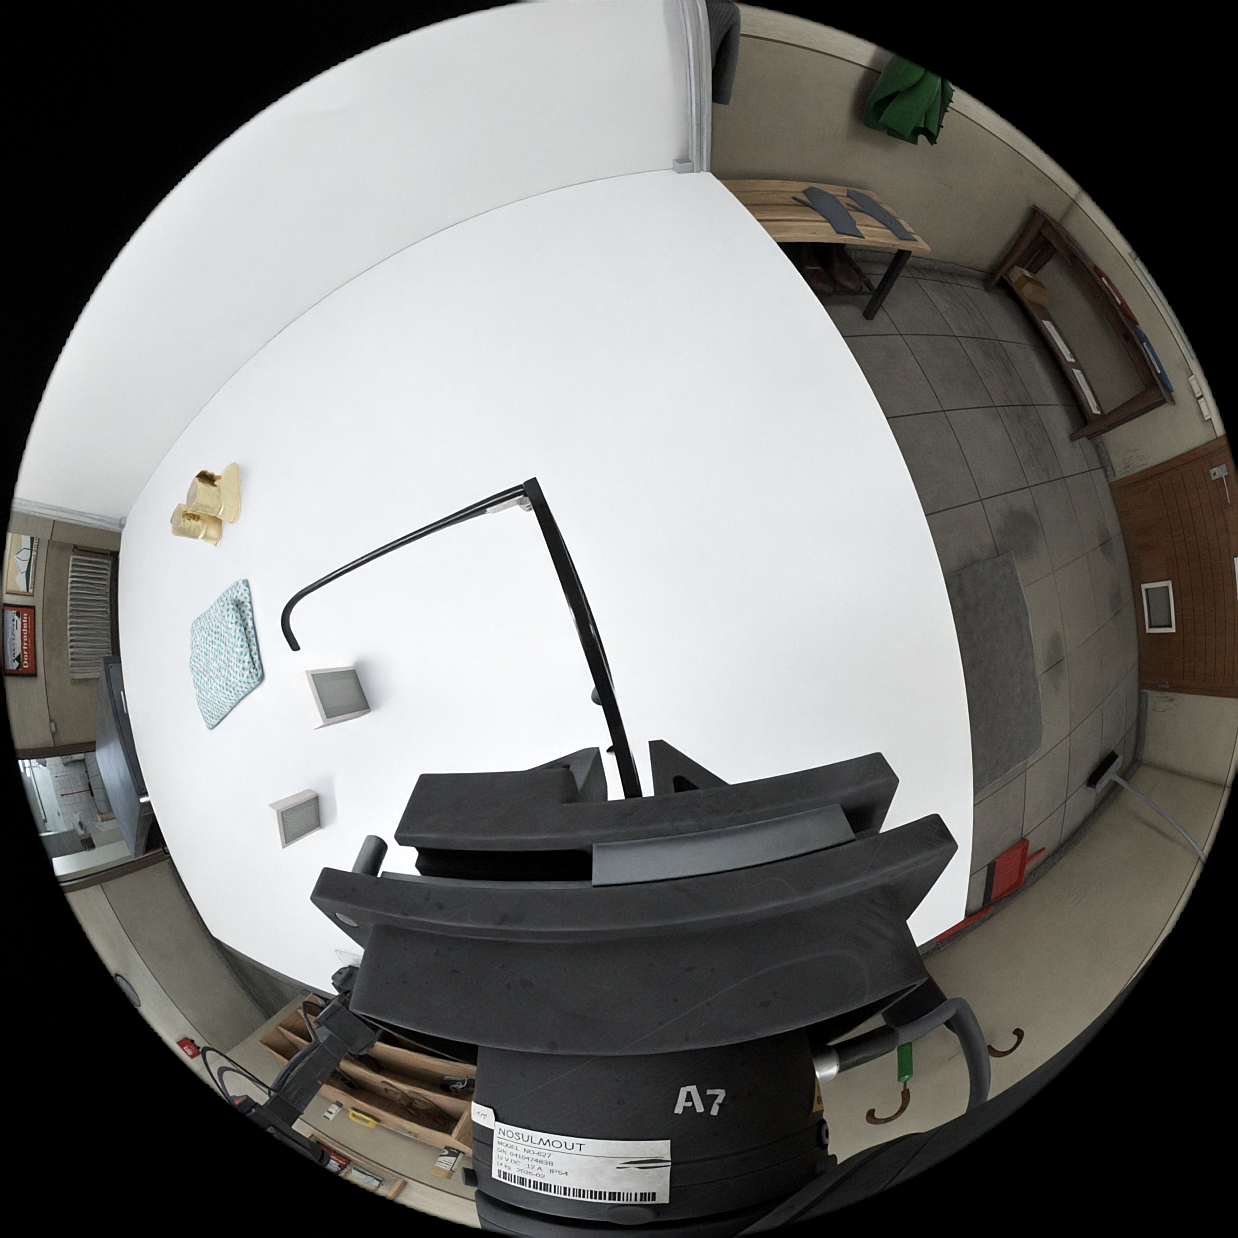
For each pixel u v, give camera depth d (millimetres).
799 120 440
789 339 426
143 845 668
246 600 474
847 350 419
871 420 415
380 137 199
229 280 291
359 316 484
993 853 1032
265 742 476
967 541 1087
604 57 144
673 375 436
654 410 437
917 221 806
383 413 468
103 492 402
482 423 454
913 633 407
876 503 414
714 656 425
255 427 498
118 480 439
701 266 437
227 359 468
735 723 422
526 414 449
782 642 420
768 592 422
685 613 429
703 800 66
